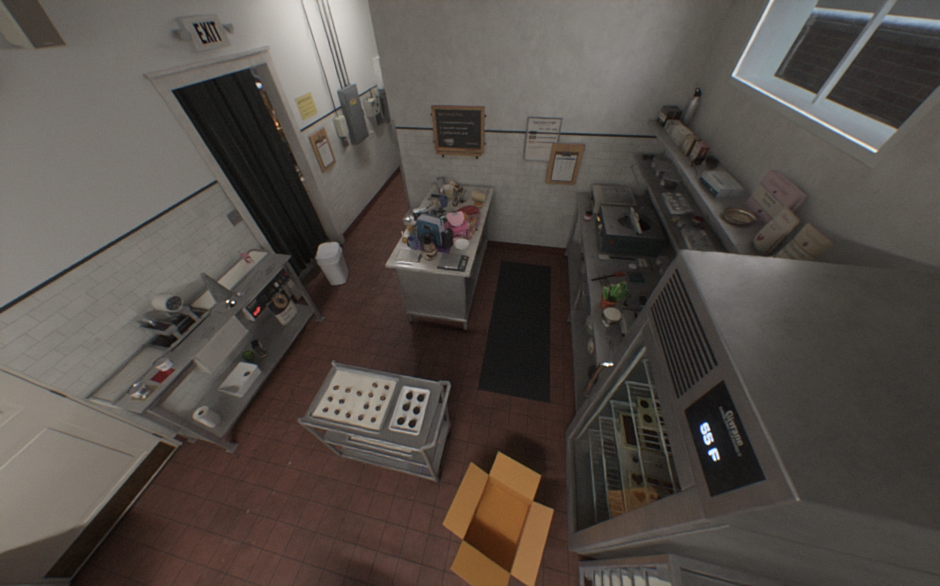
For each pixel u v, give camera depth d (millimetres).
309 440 2423
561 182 3248
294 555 1930
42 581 1754
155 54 1962
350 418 1701
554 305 3333
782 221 1269
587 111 2744
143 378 1871
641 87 2537
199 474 2279
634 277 2349
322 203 3802
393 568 1870
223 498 2164
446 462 2275
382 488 2171
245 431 2491
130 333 2016
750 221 1516
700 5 2137
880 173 1083
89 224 1761
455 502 1856
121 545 1998
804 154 1394
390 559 1900
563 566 1848
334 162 3871
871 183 1108
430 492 2143
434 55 2687
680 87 2483
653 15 2221
